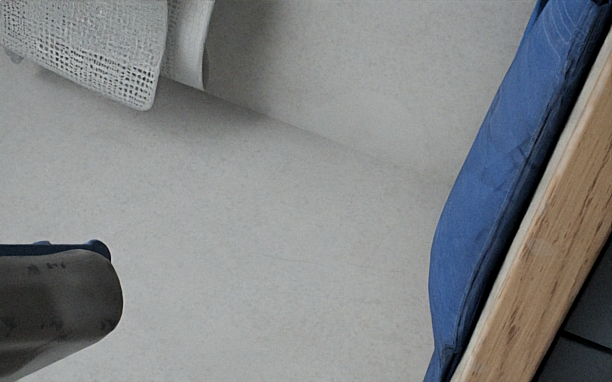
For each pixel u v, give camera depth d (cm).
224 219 148.8
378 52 147.5
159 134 155.6
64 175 149.2
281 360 137.6
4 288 15.2
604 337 75.9
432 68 146.4
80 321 16.0
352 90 152.8
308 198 152.9
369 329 142.0
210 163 154.0
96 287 16.3
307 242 148.5
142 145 154.1
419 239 151.5
